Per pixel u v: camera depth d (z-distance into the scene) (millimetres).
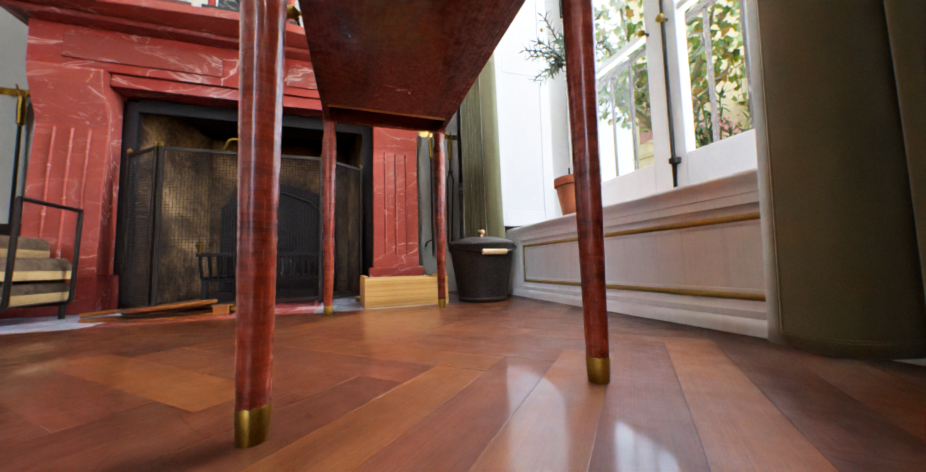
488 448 254
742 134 889
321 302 1375
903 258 382
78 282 1187
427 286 1226
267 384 277
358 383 405
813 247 408
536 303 1152
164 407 349
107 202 1283
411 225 1628
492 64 1496
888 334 376
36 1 1183
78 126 1263
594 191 395
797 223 423
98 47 1275
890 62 399
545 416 304
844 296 387
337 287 2053
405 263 1597
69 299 1089
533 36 1615
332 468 234
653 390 358
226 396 375
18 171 1271
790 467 221
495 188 1446
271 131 290
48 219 1199
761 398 330
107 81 1282
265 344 277
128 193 1302
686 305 718
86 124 1270
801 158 419
